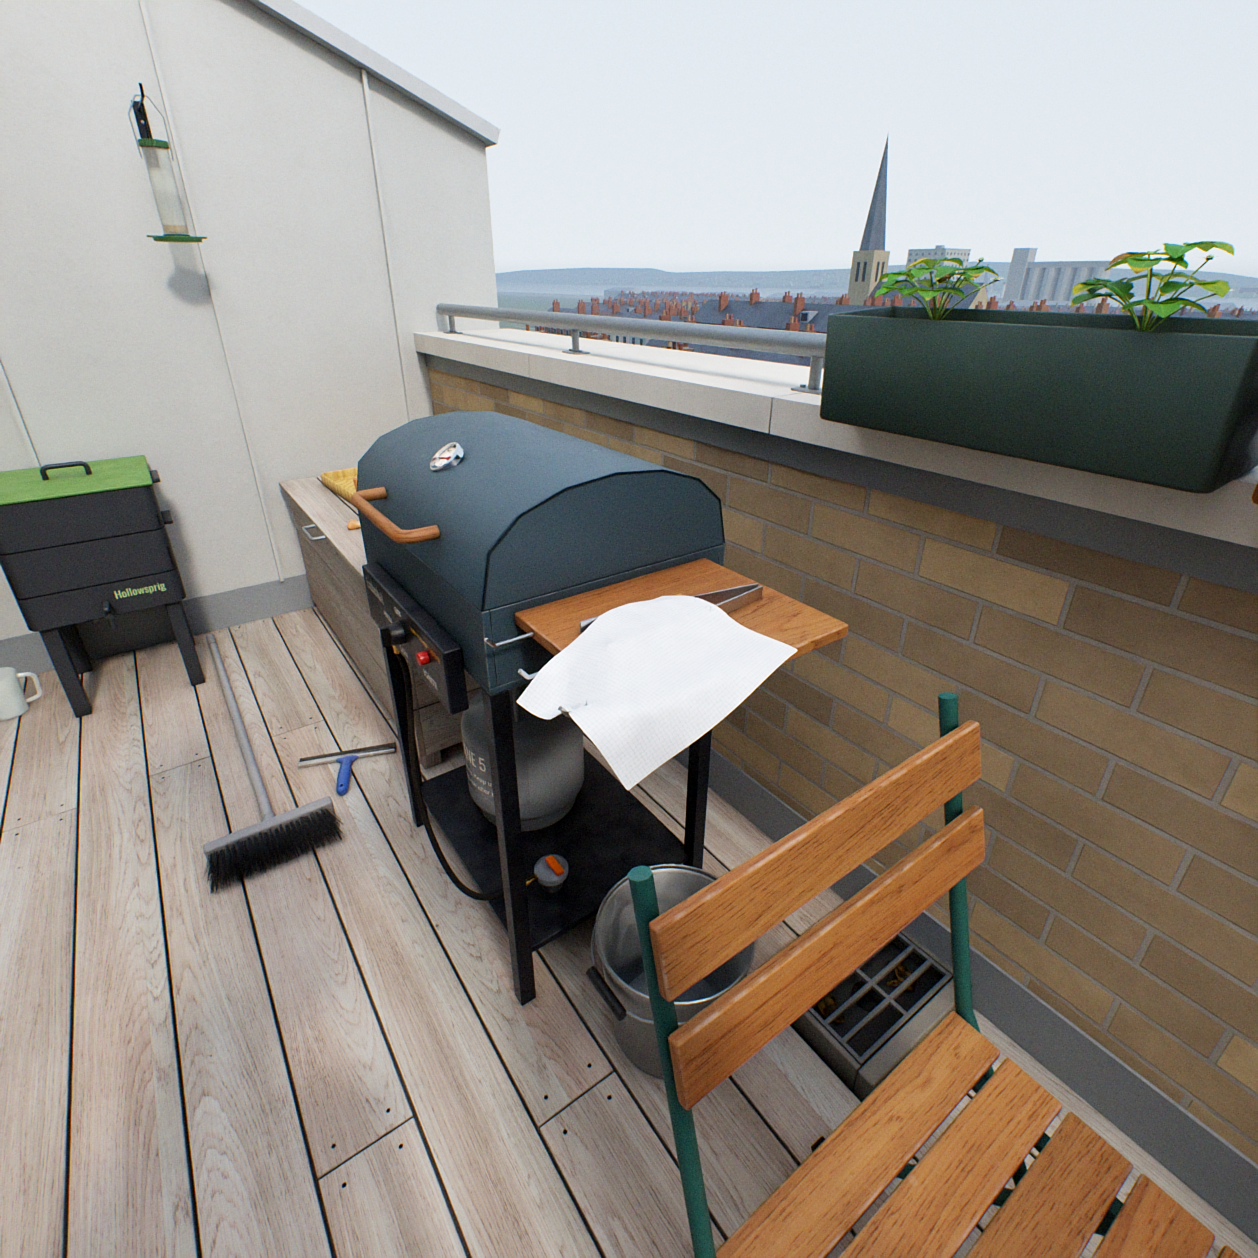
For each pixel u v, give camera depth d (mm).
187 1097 1087
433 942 1340
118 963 1299
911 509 1080
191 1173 1012
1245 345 616
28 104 1797
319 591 2450
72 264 1954
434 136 2373
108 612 1903
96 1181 986
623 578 997
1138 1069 1005
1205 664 811
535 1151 1020
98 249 1975
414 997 1238
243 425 2325
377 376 2543
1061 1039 1091
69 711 2049
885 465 1093
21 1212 954
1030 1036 1138
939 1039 719
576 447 1075
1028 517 931
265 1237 929
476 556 876
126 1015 1207
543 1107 1074
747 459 1350
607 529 947
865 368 942
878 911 589
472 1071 1123
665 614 852
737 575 1015
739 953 1144
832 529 1220
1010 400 798
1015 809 1063
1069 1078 1097
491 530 874
